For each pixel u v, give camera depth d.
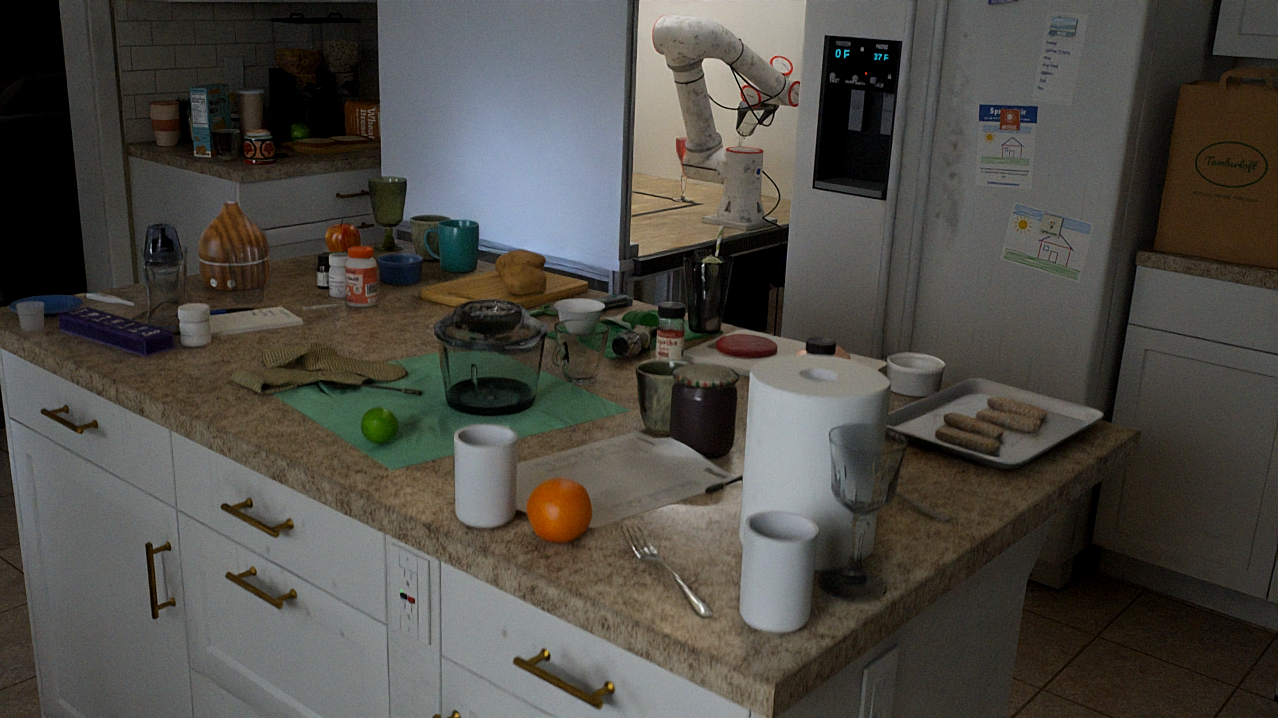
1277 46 3.071
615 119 3.274
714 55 3.646
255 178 3.721
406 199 3.895
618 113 3.263
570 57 3.331
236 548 1.808
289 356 1.935
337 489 1.553
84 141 4.036
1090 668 2.955
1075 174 2.993
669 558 1.391
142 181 4.048
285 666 1.804
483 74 3.558
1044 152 3.031
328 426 1.732
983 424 1.788
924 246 3.292
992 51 3.062
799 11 4.169
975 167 3.154
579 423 1.783
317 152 3.994
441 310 2.318
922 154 3.167
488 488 1.421
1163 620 3.190
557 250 3.522
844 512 1.362
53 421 2.122
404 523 1.477
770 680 1.162
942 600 1.481
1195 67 3.157
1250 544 3.073
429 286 2.410
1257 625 3.184
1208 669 2.971
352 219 4.037
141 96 4.056
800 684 1.193
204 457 1.813
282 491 1.694
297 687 1.795
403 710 1.615
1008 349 3.199
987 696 1.677
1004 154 3.097
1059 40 2.951
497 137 3.575
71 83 4.011
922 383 1.940
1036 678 2.903
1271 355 2.942
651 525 1.470
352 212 4.031
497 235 3.669
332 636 1.705
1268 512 3.021
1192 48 3.107
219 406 1.792
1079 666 2.961
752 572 1.228
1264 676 2.951
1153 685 2.894
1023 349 3.173
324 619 1.694
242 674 1.877
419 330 2.190
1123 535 3.271
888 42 3.232
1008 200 3.116
